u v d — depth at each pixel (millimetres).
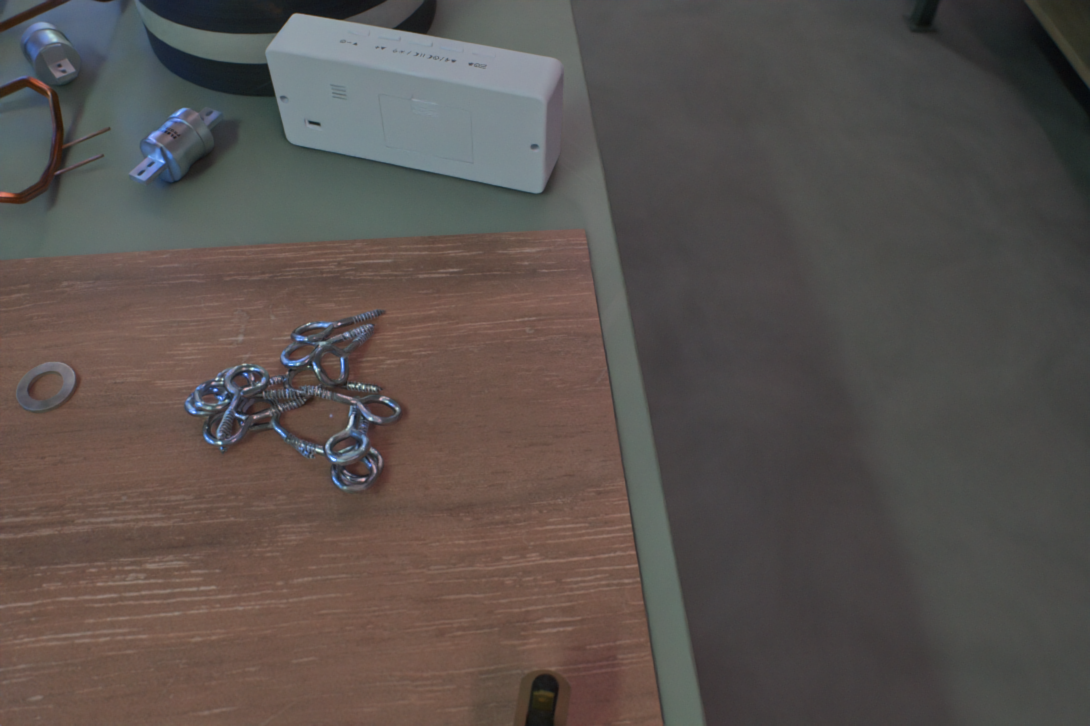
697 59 2064
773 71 2045
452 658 341
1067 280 1678
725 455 1429
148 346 426
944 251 1713
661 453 1429
